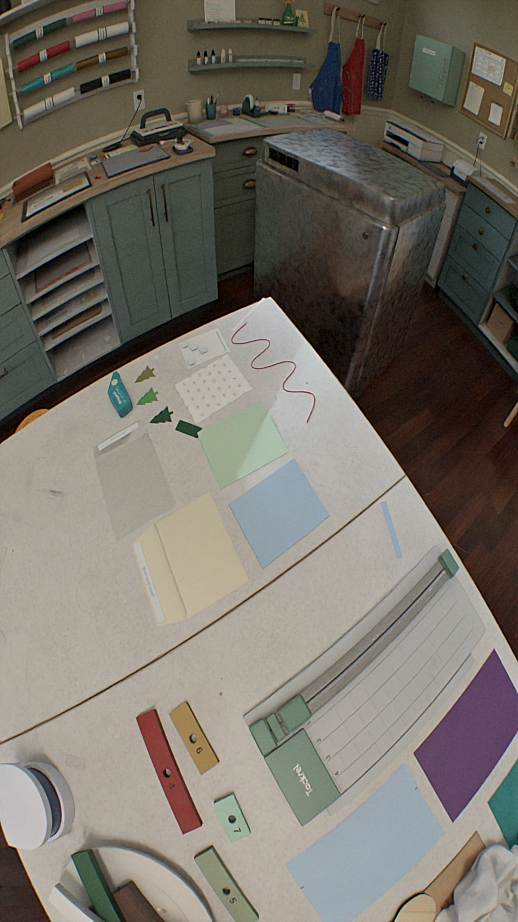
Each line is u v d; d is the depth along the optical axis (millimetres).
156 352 734
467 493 1600
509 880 243
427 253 1436
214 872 307
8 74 867
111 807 347
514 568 1409
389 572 530
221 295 2217
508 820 317
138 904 248
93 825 328
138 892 265
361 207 1081
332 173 1072
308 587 517
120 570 514
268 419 654
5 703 389
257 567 529
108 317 1945
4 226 1084
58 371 1735
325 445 637
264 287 1707
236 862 327
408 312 1695
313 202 1178
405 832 340
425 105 1985
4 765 282
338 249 1227
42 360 1571
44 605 475
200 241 1721
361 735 406
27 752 361
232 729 419
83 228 1375
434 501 1574
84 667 439
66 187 1188
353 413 674
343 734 408
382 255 1129
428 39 1445
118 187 1262
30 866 265
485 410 1875
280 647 475
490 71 1315
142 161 1264
